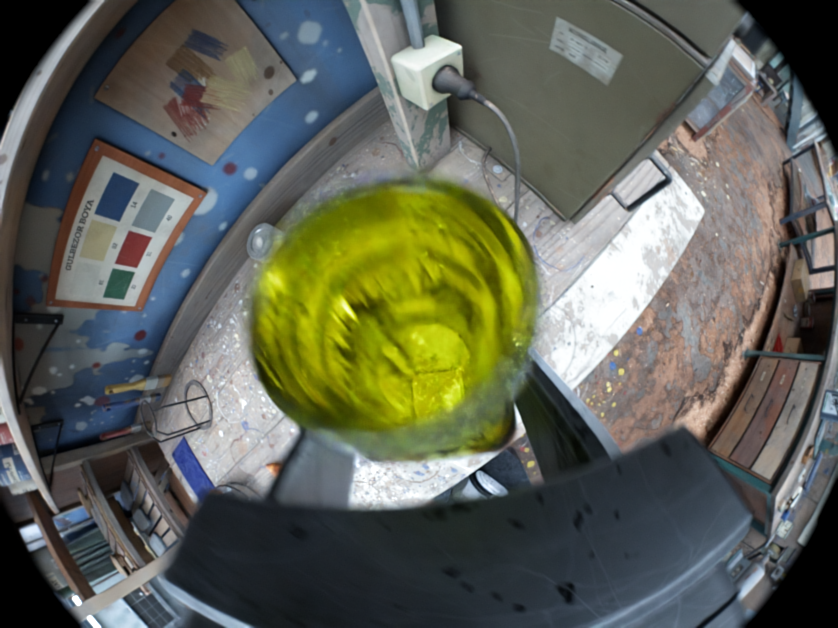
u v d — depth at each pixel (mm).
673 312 1080
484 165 445
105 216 215
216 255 459
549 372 72
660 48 69
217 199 411
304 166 456
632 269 401
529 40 166
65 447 275
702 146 967
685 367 1048
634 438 1102
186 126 243
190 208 366
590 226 419
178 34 109
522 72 219
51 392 209
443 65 210
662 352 1090
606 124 192
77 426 323
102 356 356
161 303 461
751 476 399
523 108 276
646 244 395
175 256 418
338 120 418
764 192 778
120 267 300
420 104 262
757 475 364
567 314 425
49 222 114
